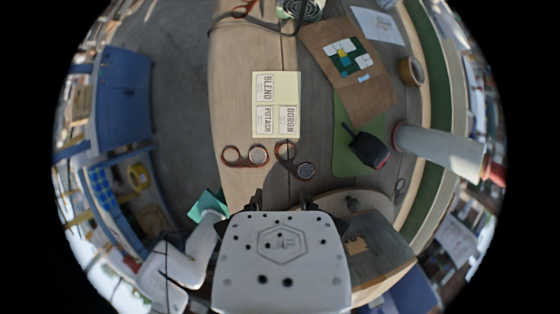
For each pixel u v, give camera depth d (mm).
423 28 127
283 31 226
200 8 727
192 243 309
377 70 240
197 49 907
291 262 70
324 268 64
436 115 237
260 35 229
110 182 1080
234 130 292
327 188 332
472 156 57
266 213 122
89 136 333
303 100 274
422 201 308
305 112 281
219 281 54
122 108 611
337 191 290
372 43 221
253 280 57
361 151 241
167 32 783
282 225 106
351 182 328
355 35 217
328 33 222
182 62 936
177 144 1176
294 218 115
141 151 924
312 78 259
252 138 298
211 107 277
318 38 228
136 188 961
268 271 64
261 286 53
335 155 304
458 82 149
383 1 135
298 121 286
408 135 233
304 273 62
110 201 453
